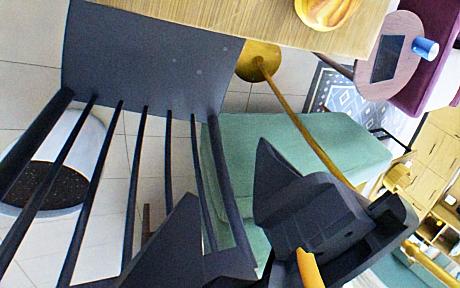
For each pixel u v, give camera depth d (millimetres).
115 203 474
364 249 52
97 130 395
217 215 424
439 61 992
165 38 336
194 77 405
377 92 836
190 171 787
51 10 274
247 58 895
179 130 723
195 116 423
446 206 2340
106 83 247
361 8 343
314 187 52
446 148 2278
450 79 1175
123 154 517
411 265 2138
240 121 737
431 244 2069
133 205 162
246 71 909
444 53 994
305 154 740
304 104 1246
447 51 999
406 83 976
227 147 575
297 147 759
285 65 1075
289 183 54
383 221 56
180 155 738
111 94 257
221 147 392
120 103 268
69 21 176
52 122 134
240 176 491
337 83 1381
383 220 56
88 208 111
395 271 2234
